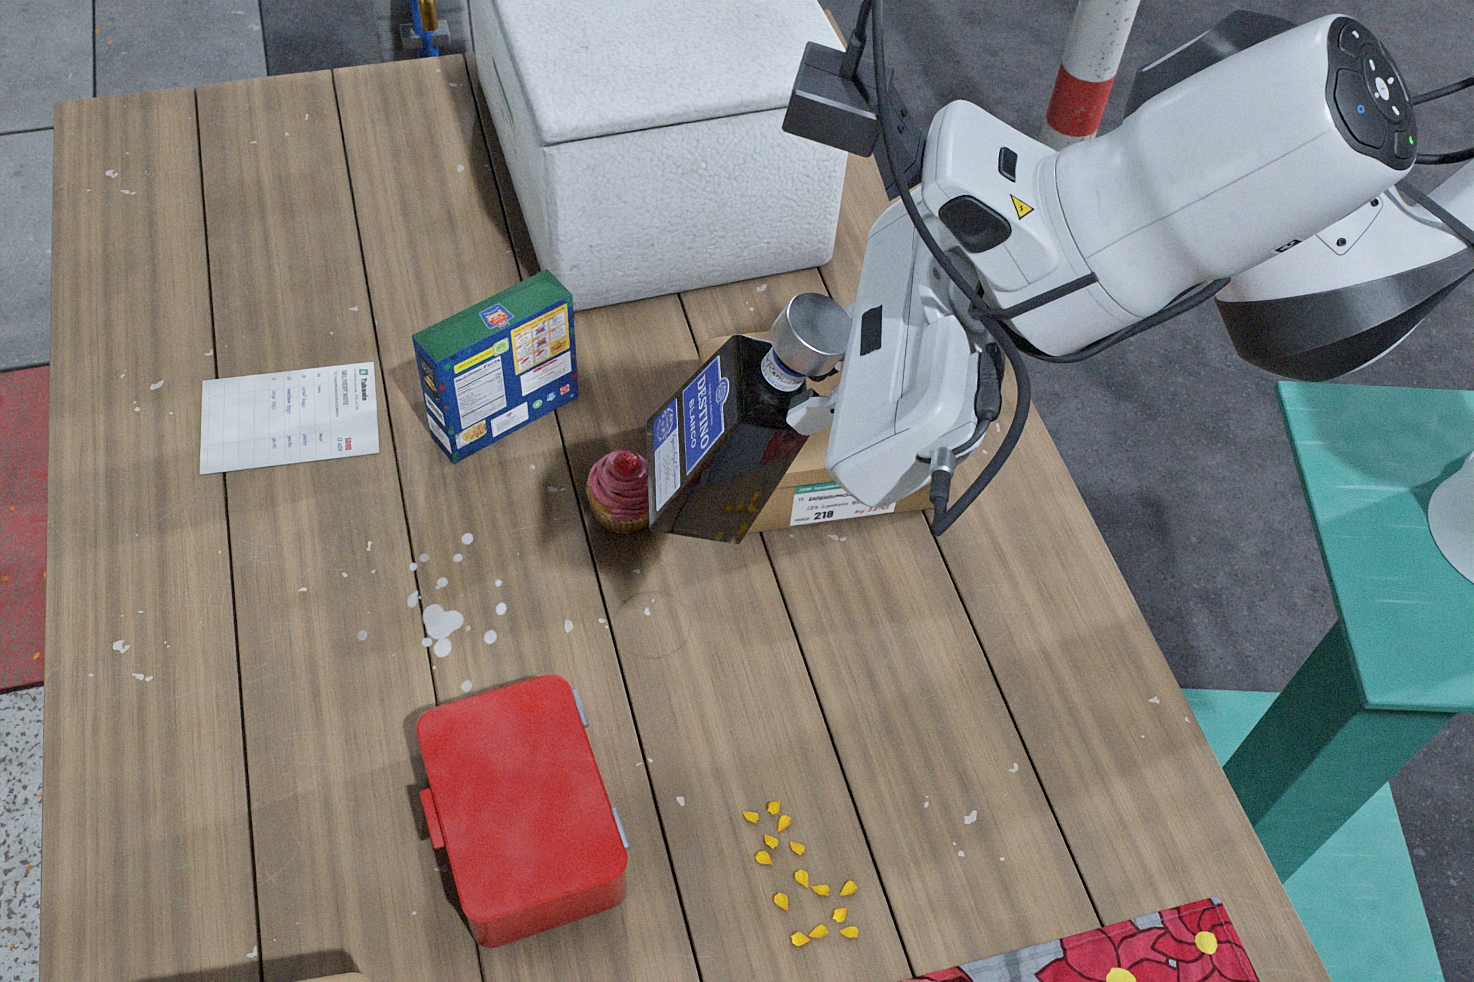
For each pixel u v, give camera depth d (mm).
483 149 1422
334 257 1319
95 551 1109
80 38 2722
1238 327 691
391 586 1105
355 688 1049
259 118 1432
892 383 669
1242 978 953
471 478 1172
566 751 962
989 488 1196
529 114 1163
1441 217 648
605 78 1152
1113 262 610
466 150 1420
